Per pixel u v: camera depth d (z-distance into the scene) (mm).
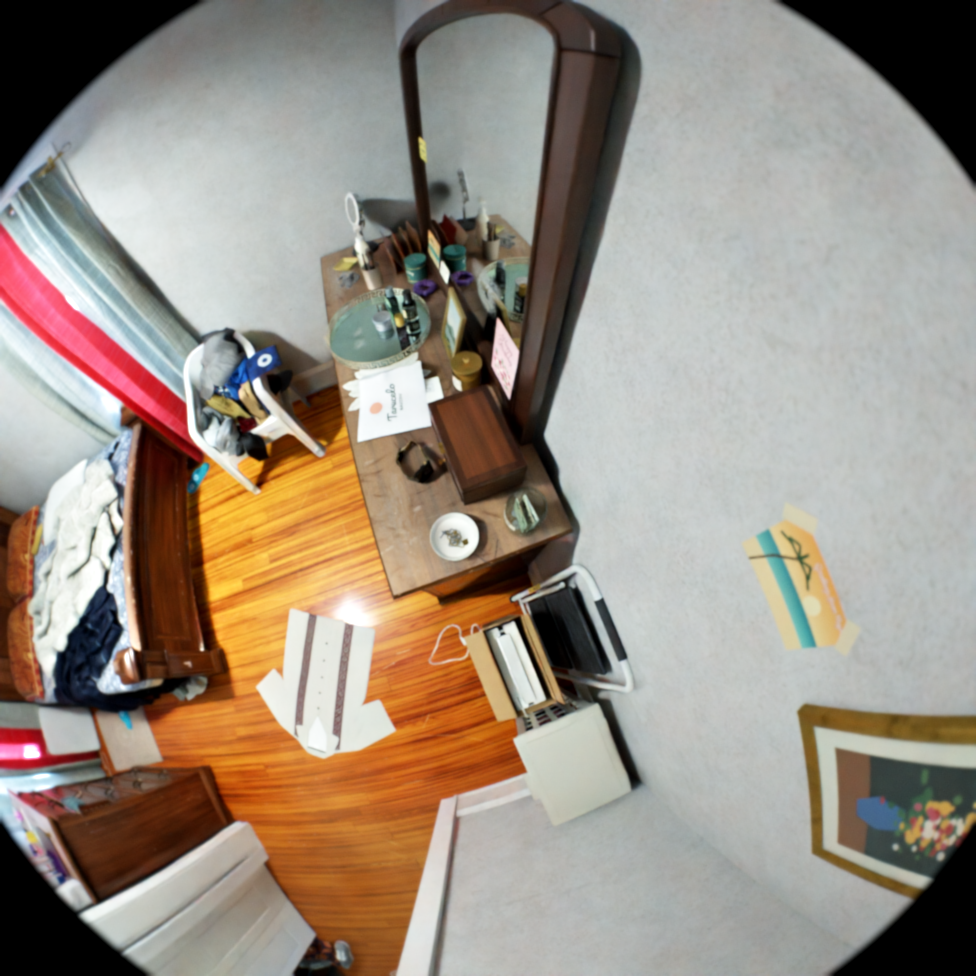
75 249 401
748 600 350
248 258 1076
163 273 863
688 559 463
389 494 877
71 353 711
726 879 349
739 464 314
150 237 678
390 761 1413
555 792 921
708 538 404
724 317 257
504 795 1254
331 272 1194
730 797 422
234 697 1459
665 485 467
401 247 1168
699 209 210
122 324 851
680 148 178
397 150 911
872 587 172
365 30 332
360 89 585
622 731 1052
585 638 998
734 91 87
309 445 1794
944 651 88
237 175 698
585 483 749
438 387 978
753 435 282
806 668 259
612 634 835
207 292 1098
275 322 1479
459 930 456
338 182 954
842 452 185
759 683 344
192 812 930
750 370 255
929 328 74
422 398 961
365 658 1582
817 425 203
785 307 188
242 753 1348
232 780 1274
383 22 317
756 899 239
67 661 809
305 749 1401
